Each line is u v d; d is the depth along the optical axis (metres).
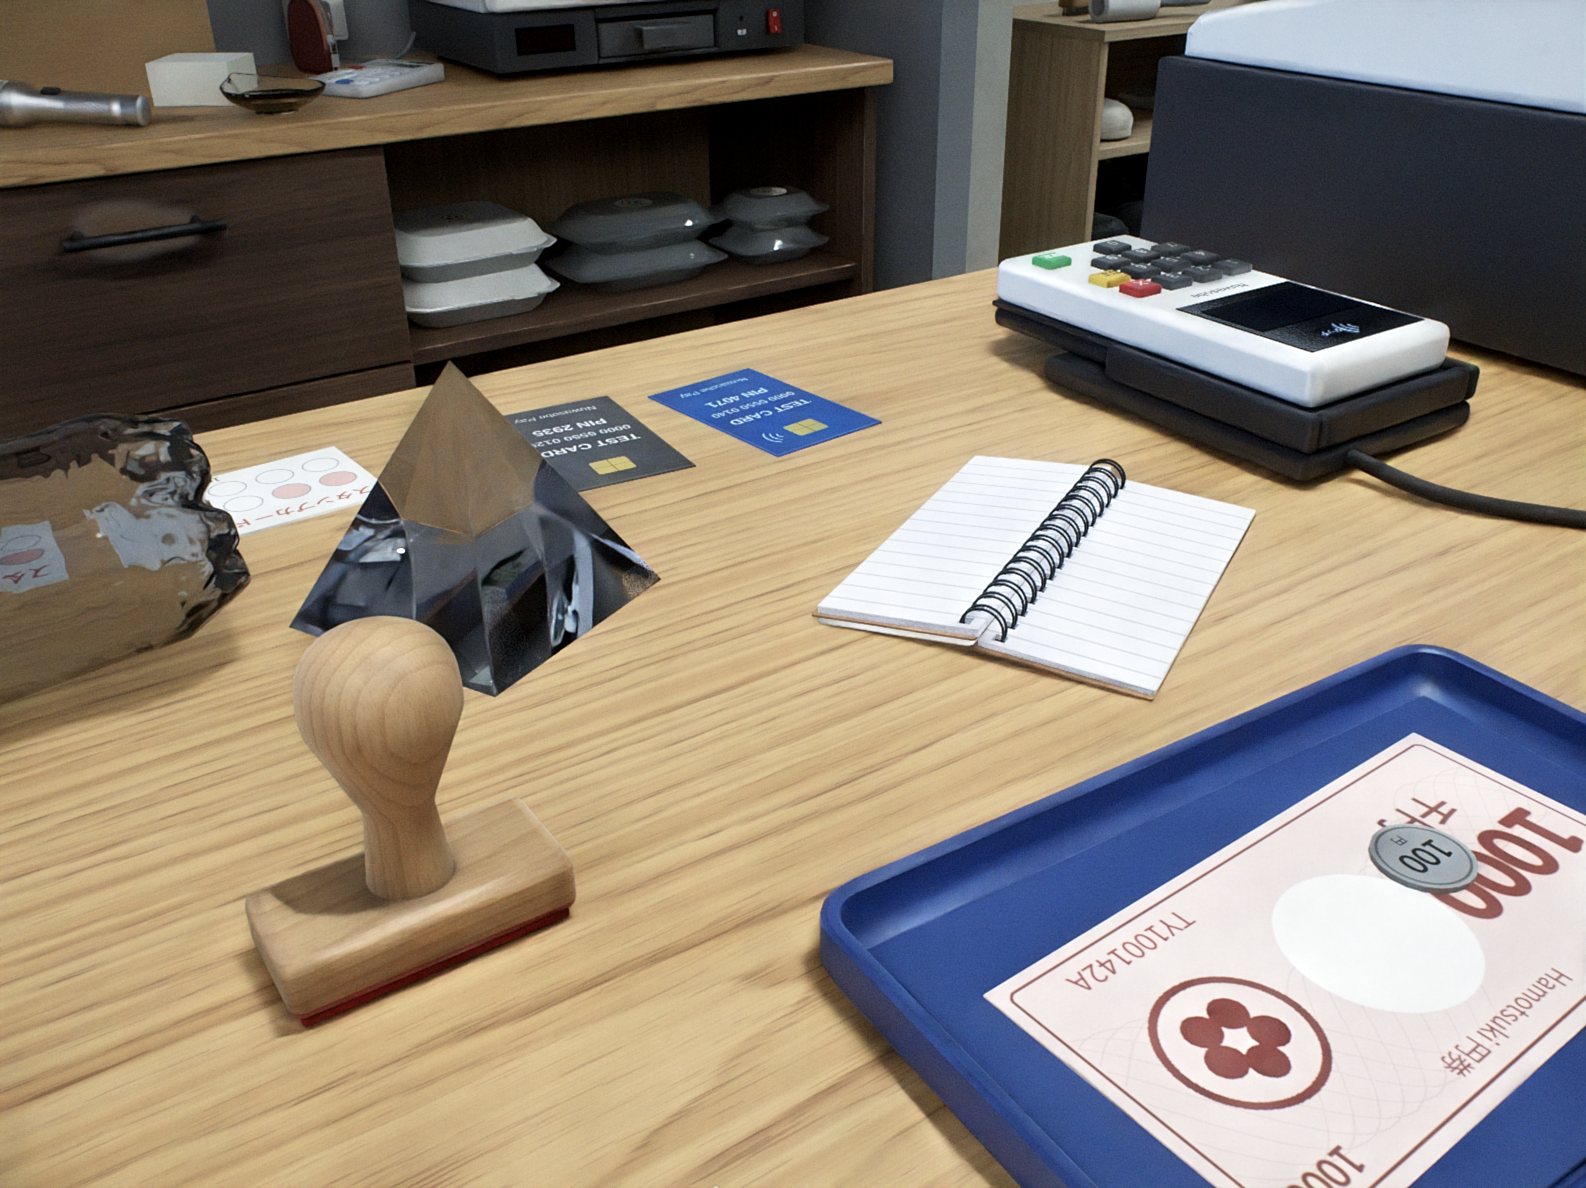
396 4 1.872
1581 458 0.527
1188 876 0.310
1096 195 2.502
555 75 1.708
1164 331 0.545
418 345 1.659
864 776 0.353
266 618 0.426
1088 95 2.204
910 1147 0.253
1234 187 0.705
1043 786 0.349
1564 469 0.518
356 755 0.262
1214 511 0.480
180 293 1.449
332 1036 0.278
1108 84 2.631
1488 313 0.613
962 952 0.290
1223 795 0.336
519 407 0.581
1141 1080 0.259
